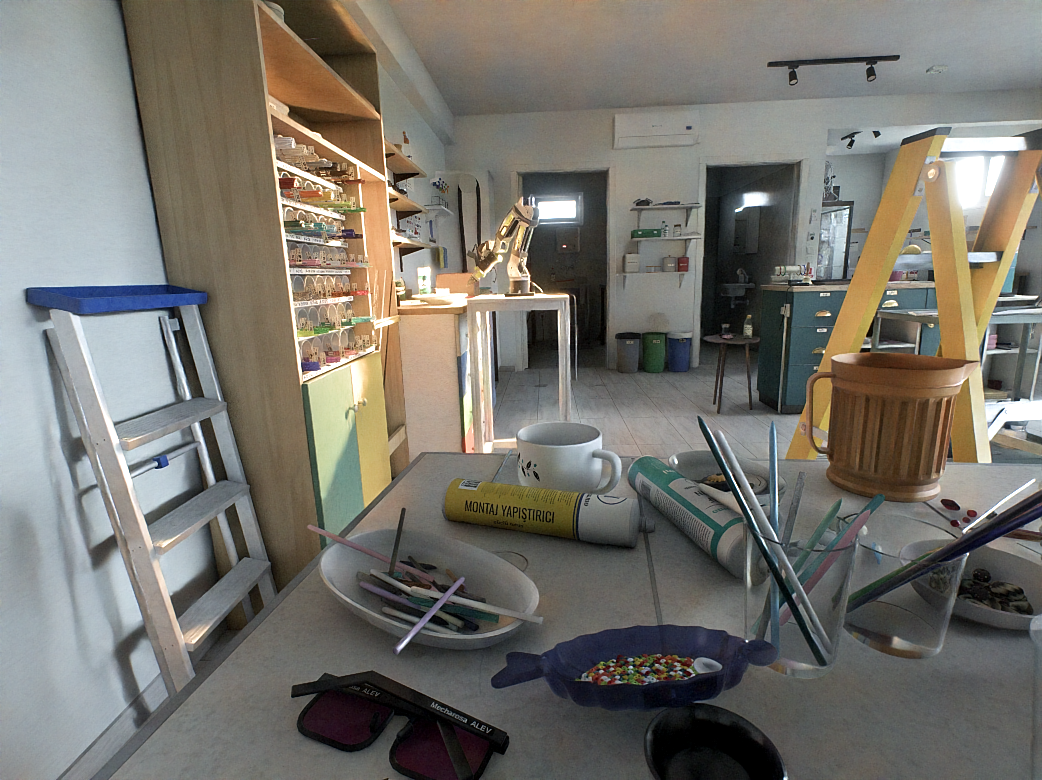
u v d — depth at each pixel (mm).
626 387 4811
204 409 1333
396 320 2313
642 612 436
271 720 340
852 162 7708
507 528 573
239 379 1429
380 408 2038
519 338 5702
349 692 349
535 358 6670
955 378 588
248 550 1512
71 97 1121
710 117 5171
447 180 4874
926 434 599
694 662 324
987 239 1269
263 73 1269
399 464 2509
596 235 8081
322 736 322
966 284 1017
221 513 1467
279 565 1543
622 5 3123
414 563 496
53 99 1079
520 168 5337
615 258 5493
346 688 352
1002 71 4523
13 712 974
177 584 1407
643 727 326
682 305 5563
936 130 1065
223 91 1276
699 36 3659
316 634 421
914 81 4701
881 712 331
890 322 3836
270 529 1520
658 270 5333
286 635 421
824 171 5227
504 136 5292
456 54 3825
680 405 4104
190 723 339
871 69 4121
